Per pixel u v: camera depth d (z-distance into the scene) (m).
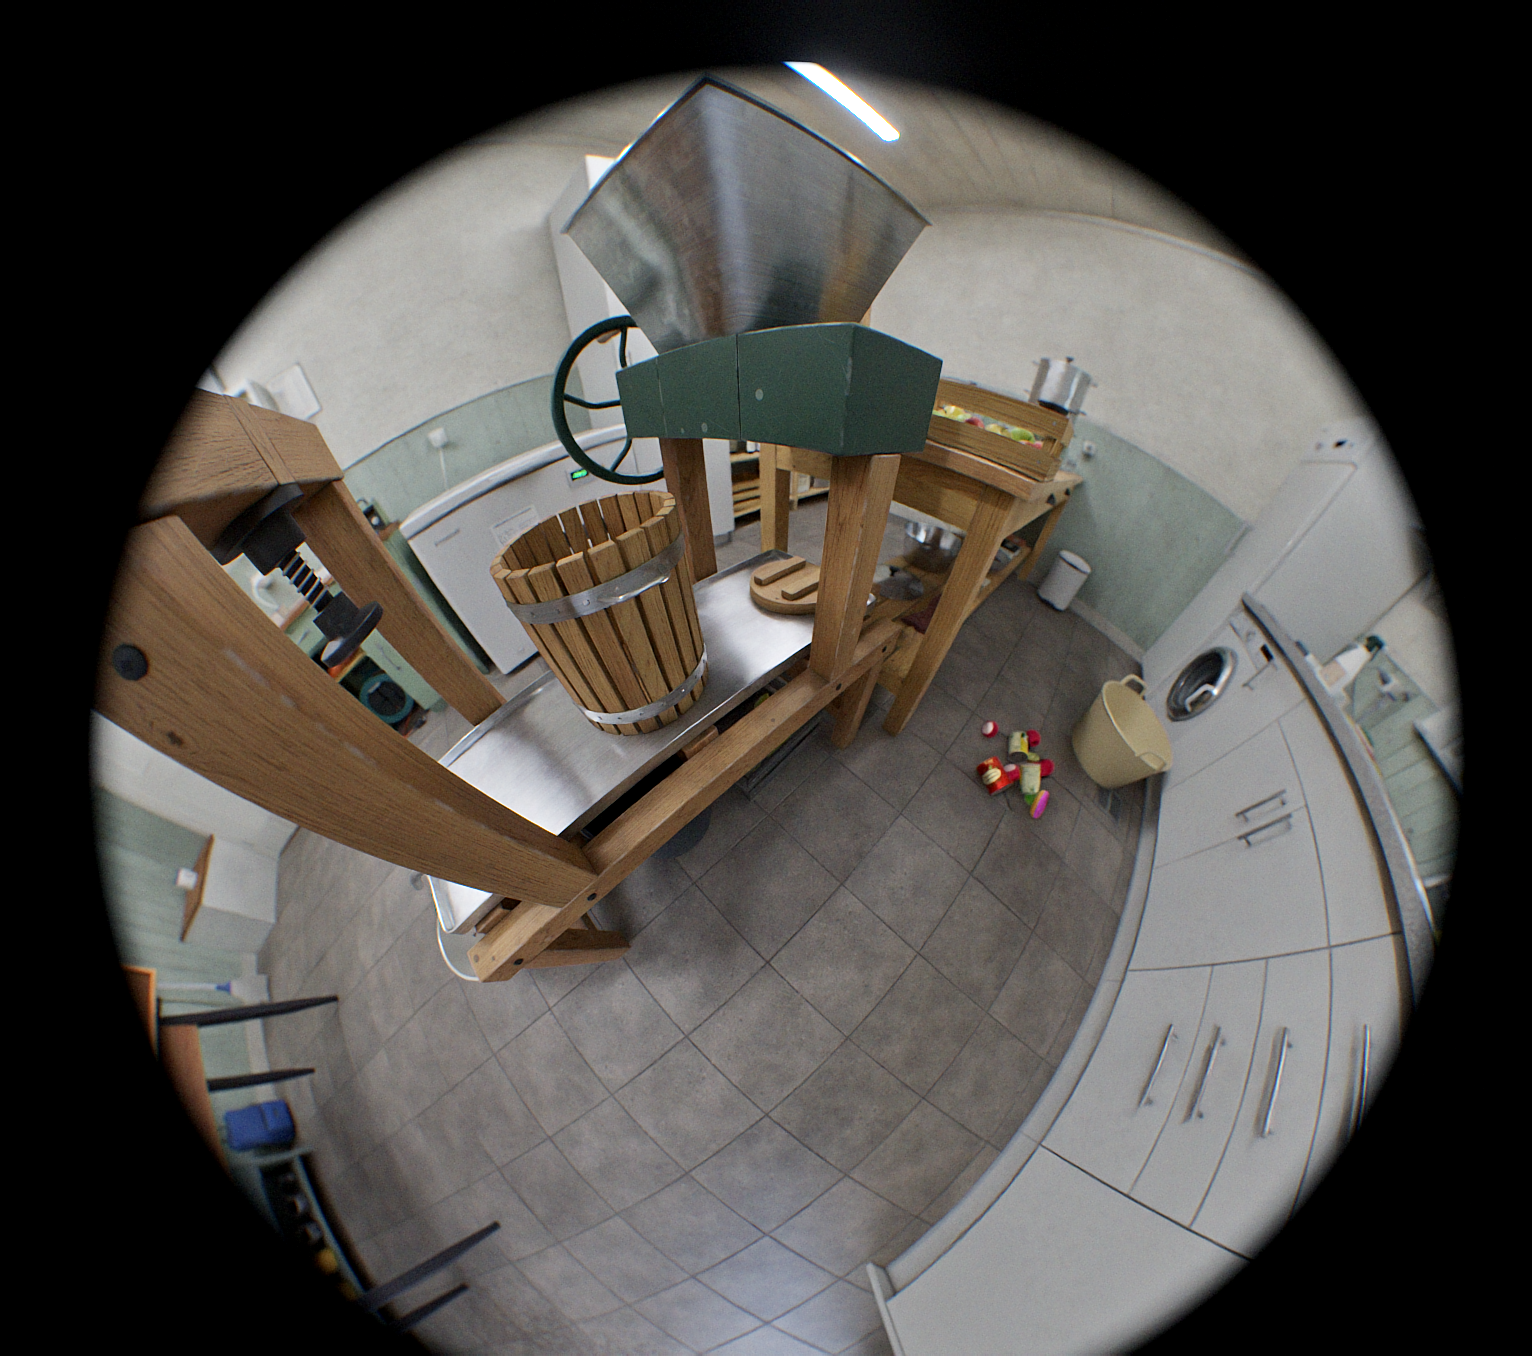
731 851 0.910
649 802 0.481
